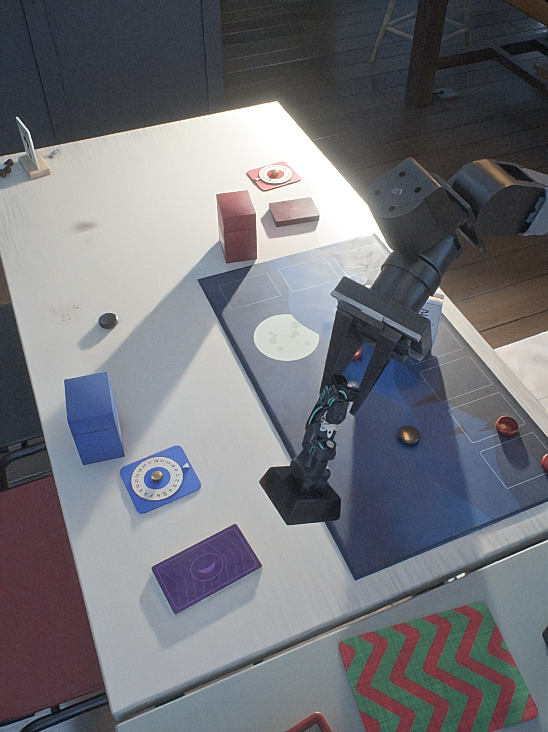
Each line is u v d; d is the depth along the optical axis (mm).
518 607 831
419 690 765
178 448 983
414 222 638
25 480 1818
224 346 1121
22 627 1103
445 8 2894
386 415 1025
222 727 741
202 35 2300
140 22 2194
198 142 1546
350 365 1092
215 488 941
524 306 2279
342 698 761
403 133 3022
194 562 862
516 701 757
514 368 1199
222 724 743
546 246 2492
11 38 2080
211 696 762
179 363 1096
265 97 3236
